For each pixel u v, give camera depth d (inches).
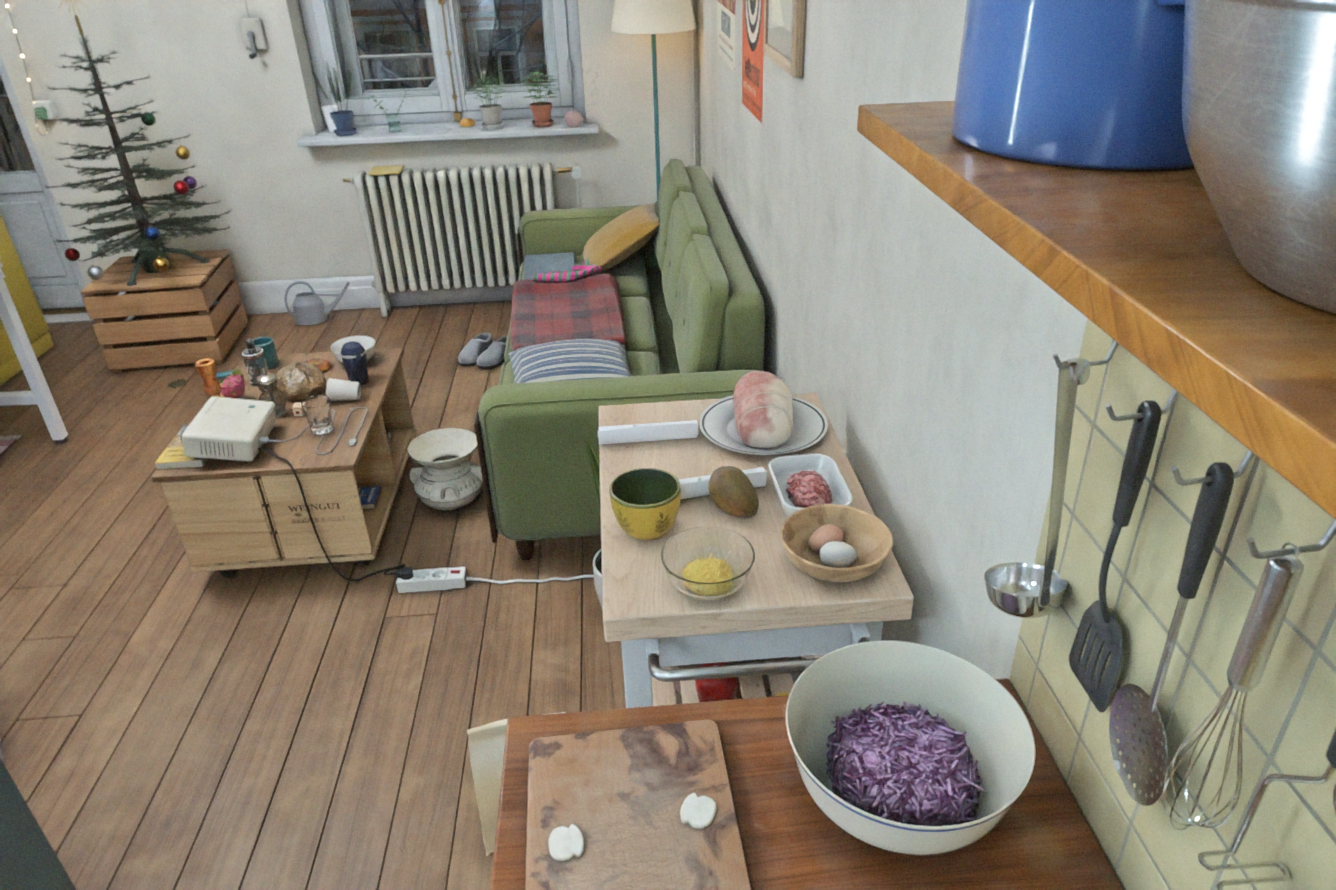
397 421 135.87
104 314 159.69
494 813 76.43
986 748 39.55
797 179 89.54
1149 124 21.29
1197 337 13.66
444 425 145.05
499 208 182.49
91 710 94.32
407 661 99.24
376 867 77.79
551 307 137.52
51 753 89.52
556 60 176.20
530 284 143.67
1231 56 13.16
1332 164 12.26
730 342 105.46
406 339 175.06
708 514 61.04
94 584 112.39
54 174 172.77
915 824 36.23
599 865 36.25
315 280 186.46
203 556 108.45
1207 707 29.79
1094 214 19.07
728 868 35.98
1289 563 23.75
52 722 93.02
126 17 160.67
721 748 41.15
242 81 167.26
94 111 154.60
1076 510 37.62
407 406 134.77
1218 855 26.99
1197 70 14.19
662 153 179.58
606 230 152.90
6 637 104.41
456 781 85.27
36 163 178.47
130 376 164.12
